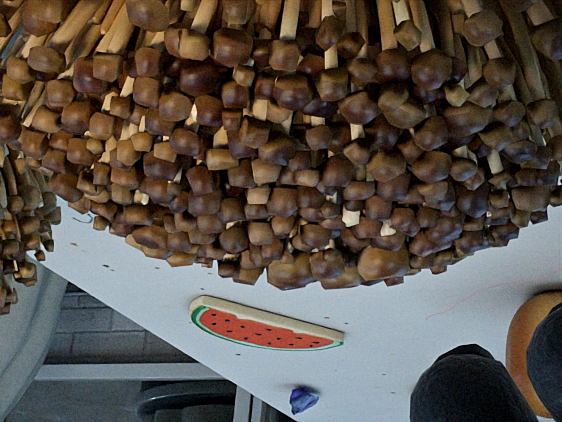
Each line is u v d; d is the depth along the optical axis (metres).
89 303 2.905
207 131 0.202
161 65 0.188
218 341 0.734
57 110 0.209
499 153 0.215
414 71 0.182
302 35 0.186
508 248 0.545
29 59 0.198
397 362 0.743
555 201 0.233
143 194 0.223
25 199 0.325
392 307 0.641
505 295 0.607
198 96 0.190
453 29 0.194
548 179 0.211
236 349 0.748
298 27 0.187
